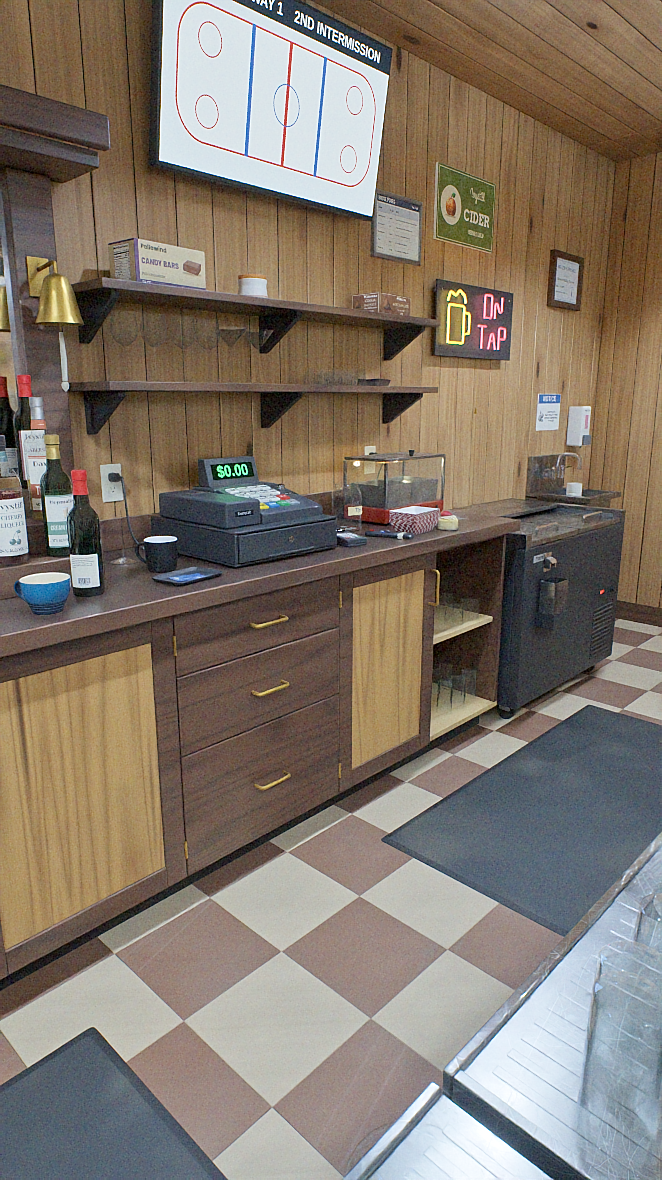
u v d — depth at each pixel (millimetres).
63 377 1962
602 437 4583
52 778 1648
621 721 3193
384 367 3108
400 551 2362
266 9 2195
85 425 2192
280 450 2766
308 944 1898
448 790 2644
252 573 1997
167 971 1809
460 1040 1612
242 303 2237
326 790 2348
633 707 3353
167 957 1855
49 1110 1449
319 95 2425
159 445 2386
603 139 3872
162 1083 1512
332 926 1963
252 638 2005
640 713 3288
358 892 2098
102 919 1804
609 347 4456
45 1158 1357
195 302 2209
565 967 809
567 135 3812
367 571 2311
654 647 4163
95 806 1742
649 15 2623
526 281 3783
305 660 2174
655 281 4209
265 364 2645
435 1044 1602
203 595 1818
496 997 1727
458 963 1832
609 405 4518
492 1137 623
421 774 2758
